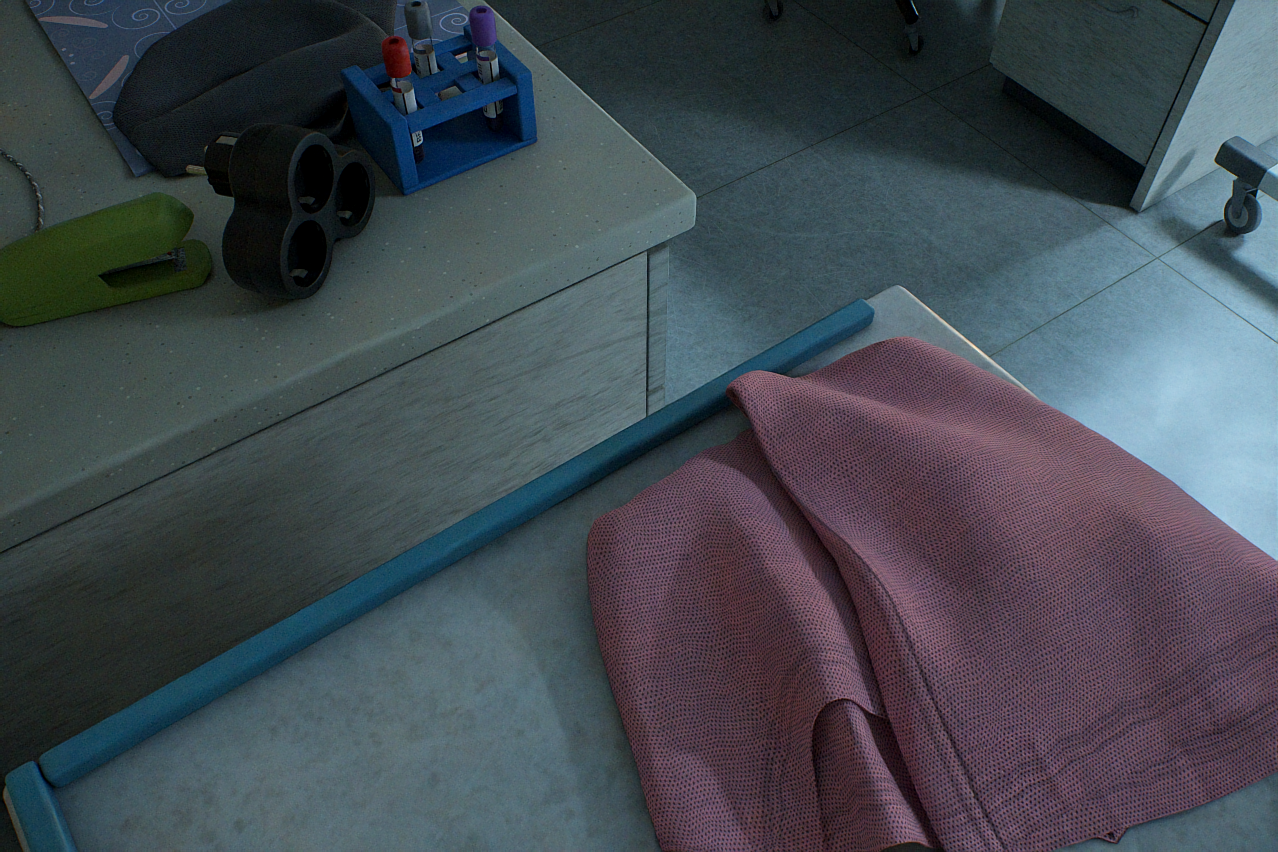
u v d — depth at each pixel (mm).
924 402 501
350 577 785
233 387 621
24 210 713
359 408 675
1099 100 2043
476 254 689
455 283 673
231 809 405
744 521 450
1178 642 423
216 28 802
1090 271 1977
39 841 386
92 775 413
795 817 401
